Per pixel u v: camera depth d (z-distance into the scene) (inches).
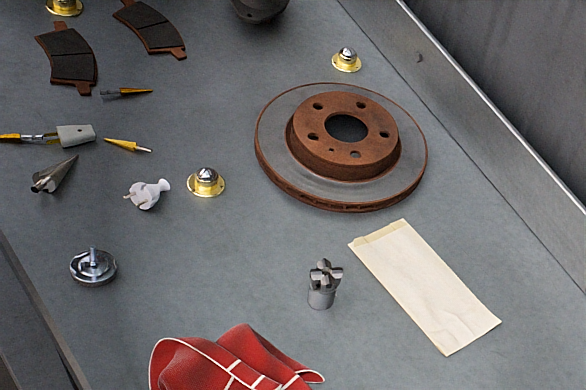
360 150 54.90
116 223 49.41
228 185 53.01
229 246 50.39
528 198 56.43
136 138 53.37
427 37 59.20
